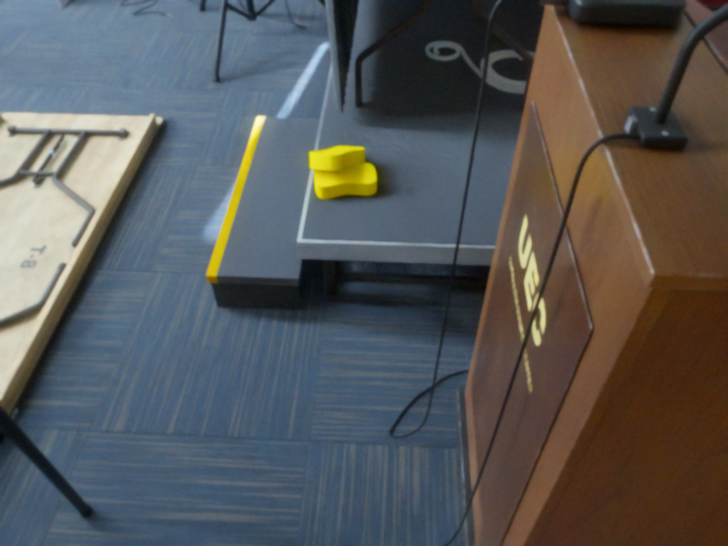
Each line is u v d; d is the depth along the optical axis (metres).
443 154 2.054
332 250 1.783
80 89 2.946
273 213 2.076
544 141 0.883
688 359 0.576
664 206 0.535
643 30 0.775
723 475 0.736
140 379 1.791
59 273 2.029
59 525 1.497
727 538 0.870
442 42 2.597
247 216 2.066
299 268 1.894
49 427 1.683
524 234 0.977
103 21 3.471
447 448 1.635
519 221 1.022
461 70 2.452
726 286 0.486
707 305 0.520
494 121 2.193
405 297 2.010
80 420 1.698
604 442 0.695
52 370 1.814
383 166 2.009
